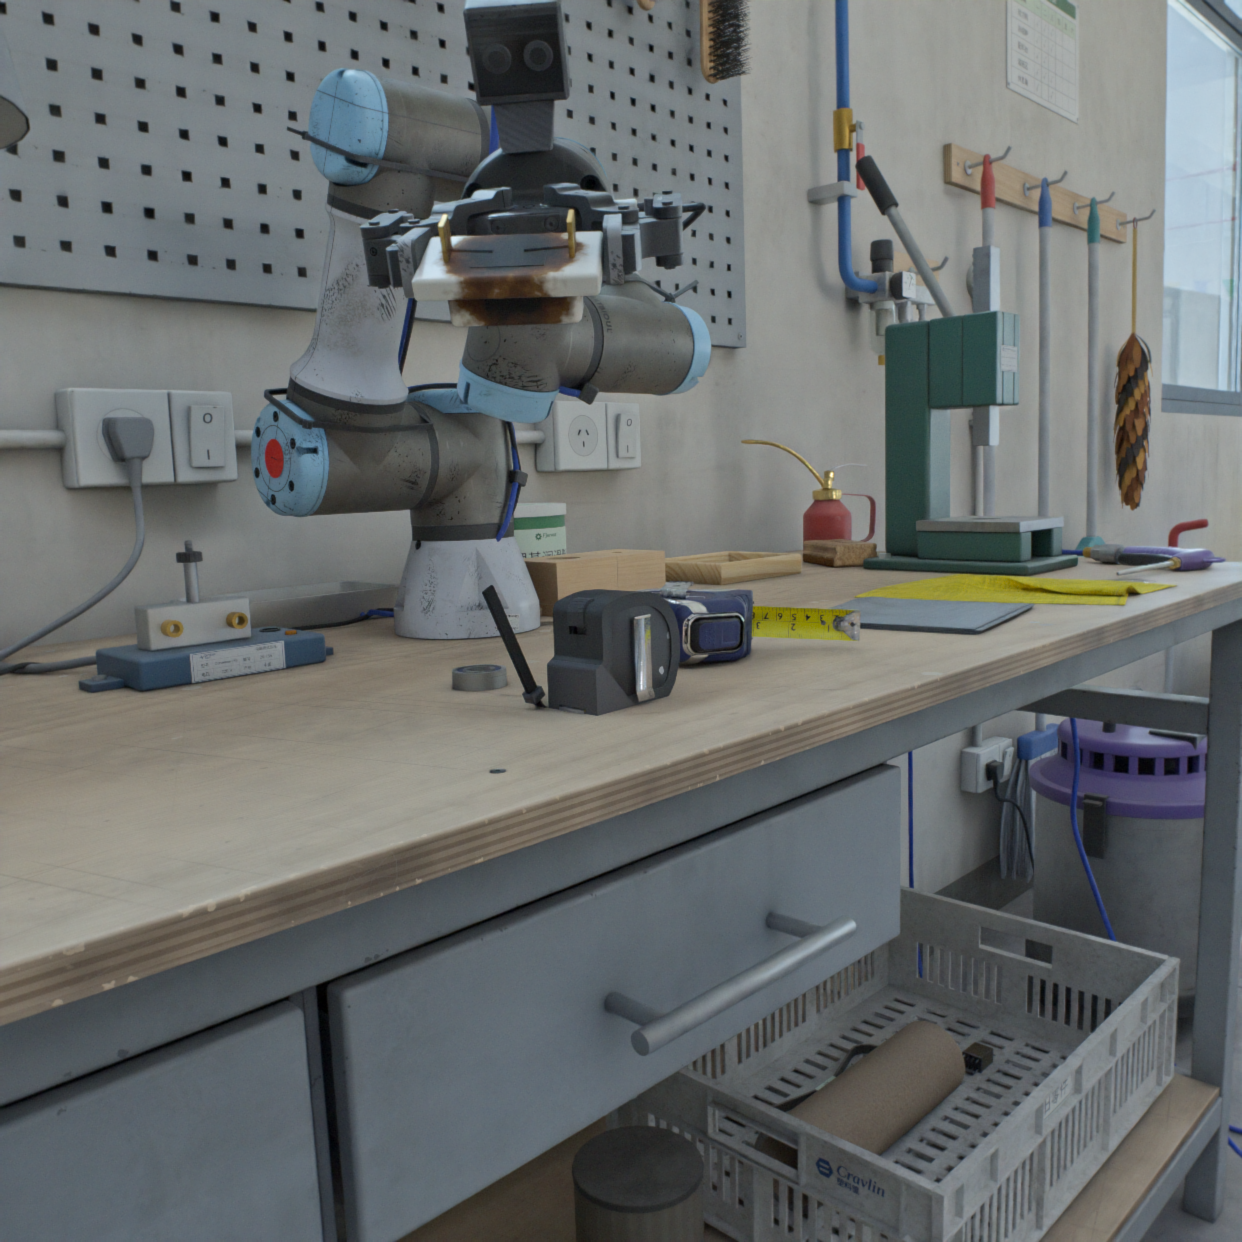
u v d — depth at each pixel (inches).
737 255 62.12
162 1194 14.65
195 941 13.71
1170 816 68.82
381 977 17.05
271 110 41.70
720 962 23.13
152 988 14.55
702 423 62.14
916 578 49.99
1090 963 55.70
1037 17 88.48
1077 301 97.68
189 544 30.40
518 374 25.81
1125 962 54.40
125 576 36.59
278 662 30.97
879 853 27.49
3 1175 13.17
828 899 25.95
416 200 30.01
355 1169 16.94
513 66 18.69
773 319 66.16
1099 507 104.37
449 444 35.00
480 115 30.66
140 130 39.02
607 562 42.02
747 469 65.34
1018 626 34.57
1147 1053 51.88
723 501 63.94
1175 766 70.72
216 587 42.34
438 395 35.49
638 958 21.26
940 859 86.17
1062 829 73.53
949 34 78.80
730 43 56.09
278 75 41.79
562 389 27.07
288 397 32.42
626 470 58.03
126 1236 14.33
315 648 31.80
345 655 33.28
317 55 42.88
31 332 36.95
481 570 36.18
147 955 13.27
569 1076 20.12
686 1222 38.63
